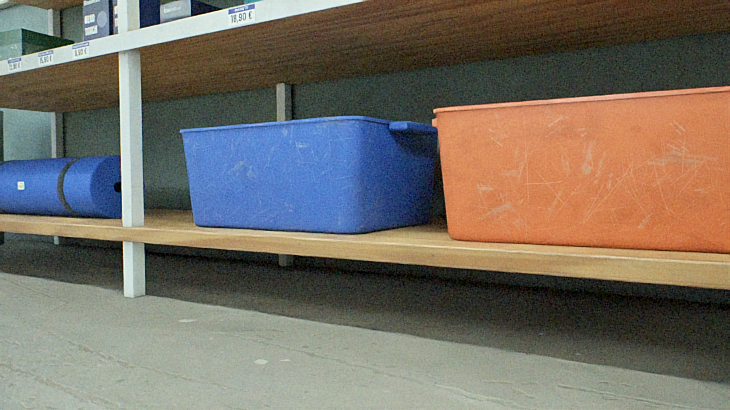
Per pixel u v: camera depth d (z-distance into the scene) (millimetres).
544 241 632
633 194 582
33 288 1044
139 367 594
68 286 1061
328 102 1250
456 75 1089
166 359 620
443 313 823
